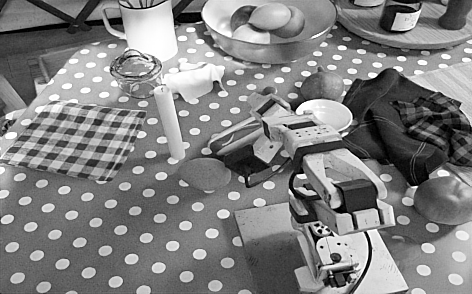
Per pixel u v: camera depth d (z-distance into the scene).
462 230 0.652
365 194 0.411
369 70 0.908
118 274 0.608
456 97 0.847
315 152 0.471
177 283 0.599
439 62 0.925
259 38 0.866
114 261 0.621
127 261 0.621
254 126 0.760
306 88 0.801
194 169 0.667
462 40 0.919
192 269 0.612
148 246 0.637
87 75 0.901
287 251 0.613
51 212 0.677
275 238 0.627
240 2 0.963
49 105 0.830
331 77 0.789
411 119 0.785
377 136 0.778
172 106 0.635
